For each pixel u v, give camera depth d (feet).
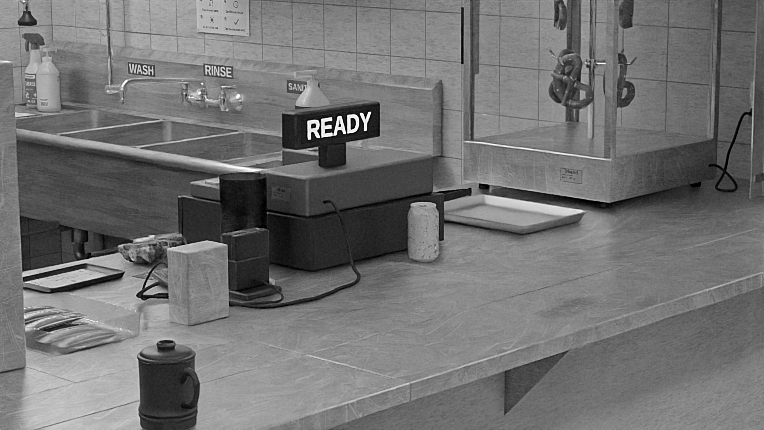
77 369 9.578
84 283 11.484
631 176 14.182
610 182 13.982
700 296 11.316
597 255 12.391
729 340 13.226
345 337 10.216
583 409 11.937
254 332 10.338
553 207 13.820
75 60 21.871
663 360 12.592
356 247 12.182
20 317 9.542
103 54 21.461
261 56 19.701
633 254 12.418
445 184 18.032
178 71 20.509
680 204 14.295
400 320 10.601
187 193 17.760
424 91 17.840
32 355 9.864
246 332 10.339
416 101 17.937
